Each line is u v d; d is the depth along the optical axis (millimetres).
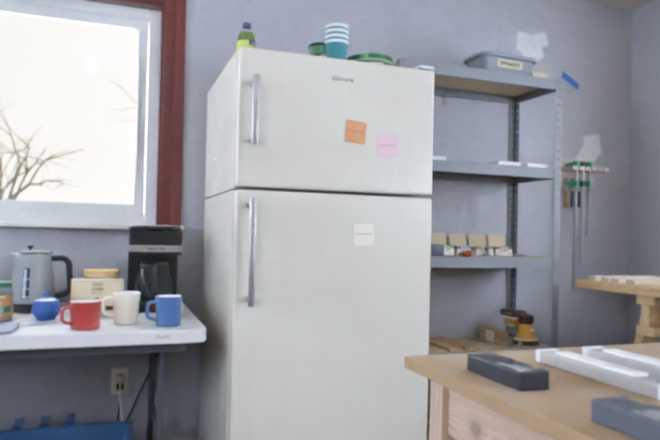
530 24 3259
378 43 2950
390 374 2058
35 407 2424
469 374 816
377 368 2042
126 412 2542
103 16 2579
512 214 3203
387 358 2055
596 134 3409
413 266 2091
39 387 2429
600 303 3412
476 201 3136
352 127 2014
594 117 3405
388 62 2239
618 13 3469
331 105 1990
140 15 2623
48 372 2441
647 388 719
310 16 2831
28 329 1780
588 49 3393
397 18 2986
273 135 1922
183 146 2628
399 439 2069
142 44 2633
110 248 2524
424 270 2105
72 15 2537
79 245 2483
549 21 3302
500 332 2913
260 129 1908
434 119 3054
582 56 3378
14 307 2100
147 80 2693
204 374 2426
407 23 3005
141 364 2564
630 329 3456
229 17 2700
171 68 2602
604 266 3424
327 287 1982
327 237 1983
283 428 1928
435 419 893
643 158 3402
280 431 1925
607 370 780
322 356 1975
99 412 2506
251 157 1898
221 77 2217
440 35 3069
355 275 2016
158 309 1883
